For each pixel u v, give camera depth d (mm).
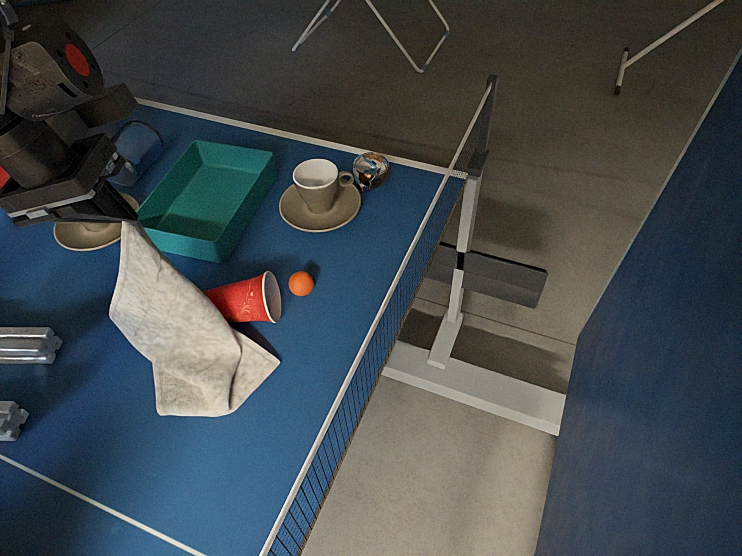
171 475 668
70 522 636
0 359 770
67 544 621
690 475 445
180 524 630
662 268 721
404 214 948
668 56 2674
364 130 2371
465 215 1118
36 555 614
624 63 2583
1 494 660
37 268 898
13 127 445
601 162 2175
